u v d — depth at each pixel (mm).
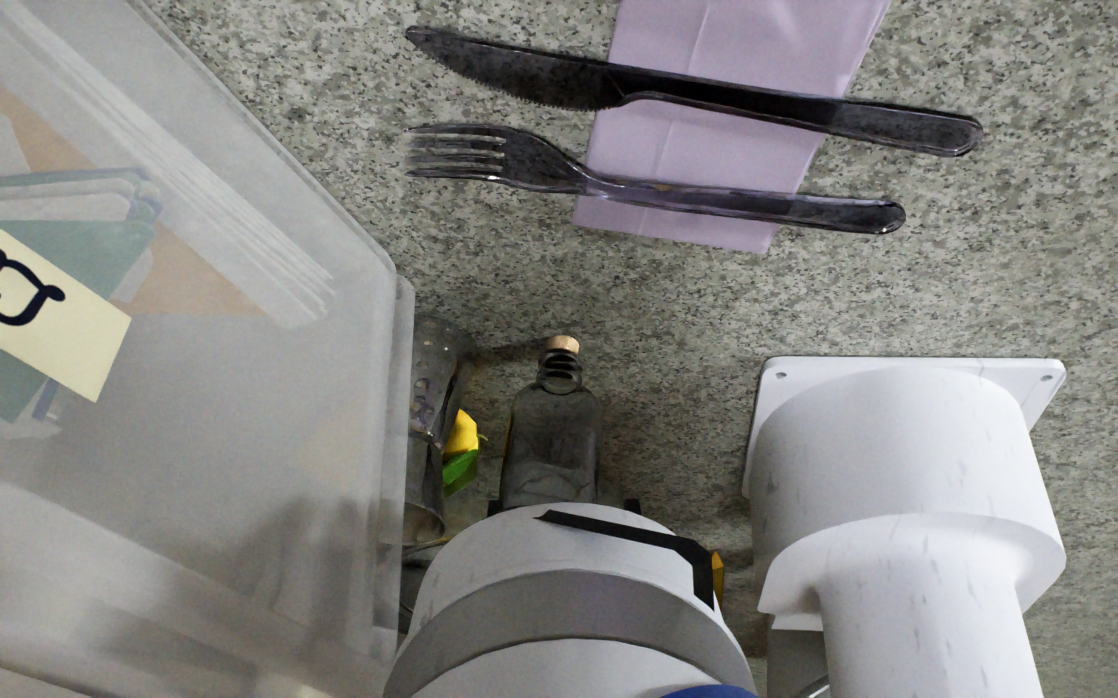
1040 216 305
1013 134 278
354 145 300
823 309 354
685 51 258
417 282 357
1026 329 355
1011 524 333
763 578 399
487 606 155
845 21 246
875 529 344
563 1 251
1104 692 730
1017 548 348
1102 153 281
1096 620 603
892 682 319
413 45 266
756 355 382
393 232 334
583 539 195
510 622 148
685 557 169
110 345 202
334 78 278
